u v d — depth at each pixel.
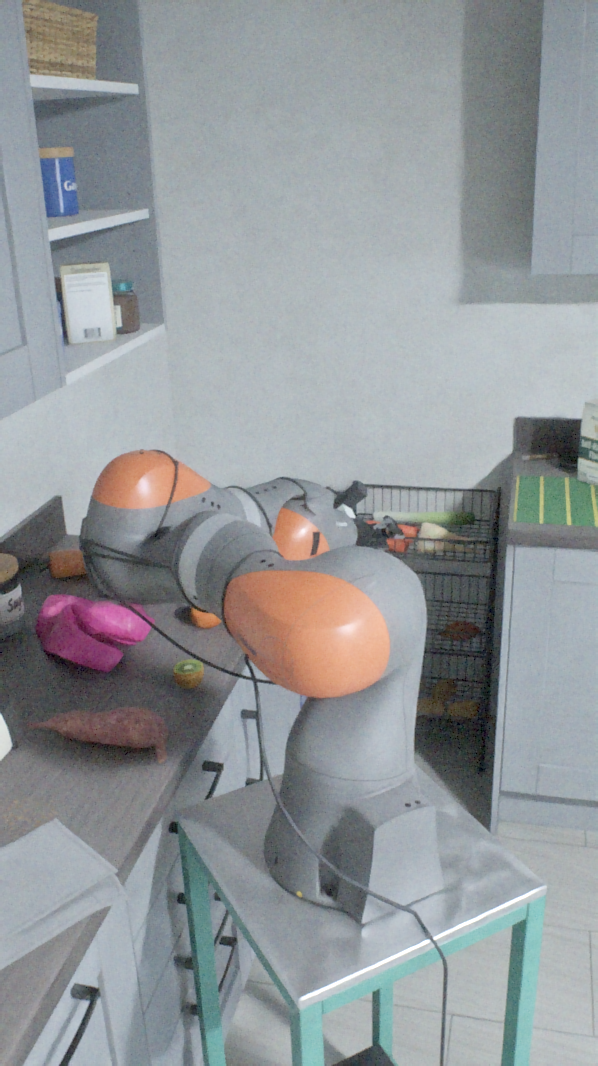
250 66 2.551
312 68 2.517
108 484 1.393
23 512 2.133
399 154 2.550
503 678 2.403
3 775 1.427
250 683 1.881
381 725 1.204
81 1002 1.190
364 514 2.940
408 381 2.783
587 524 2.239
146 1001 1.415
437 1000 2.101
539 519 2.278
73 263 1.819
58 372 1.582
